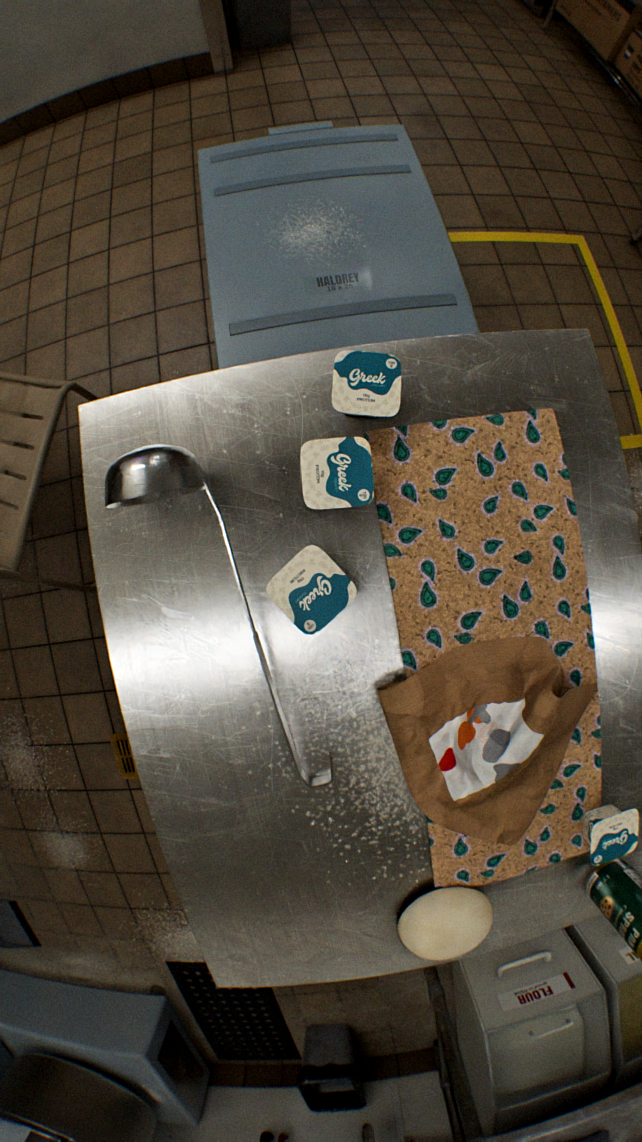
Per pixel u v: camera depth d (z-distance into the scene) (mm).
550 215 1404
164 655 495
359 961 482
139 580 498
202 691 494
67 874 1318
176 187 1403
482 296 1389
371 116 1418
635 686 495
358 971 481
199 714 493
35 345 1380
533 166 1413
